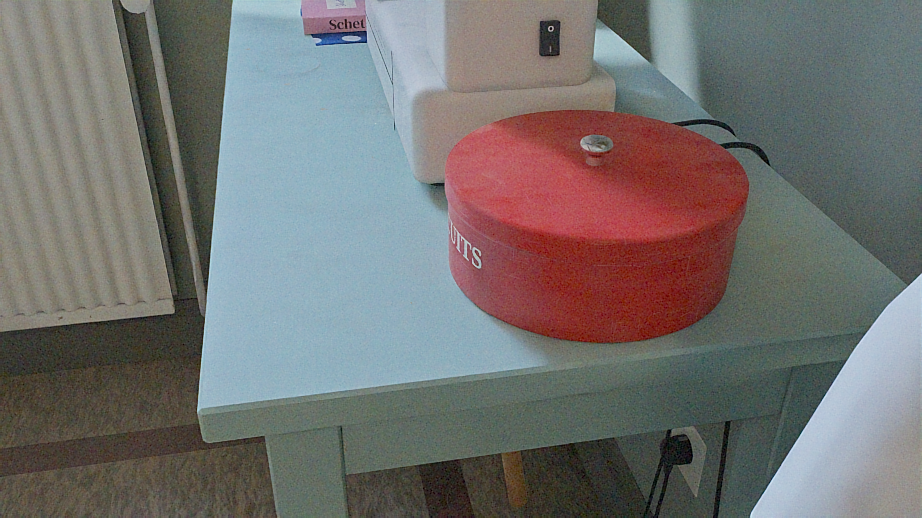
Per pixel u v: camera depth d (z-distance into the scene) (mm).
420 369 489
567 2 611
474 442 555
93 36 1280
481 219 502
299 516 554
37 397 1599
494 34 613
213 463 1459
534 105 647
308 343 509
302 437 521
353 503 1385
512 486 1340
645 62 938
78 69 1300
